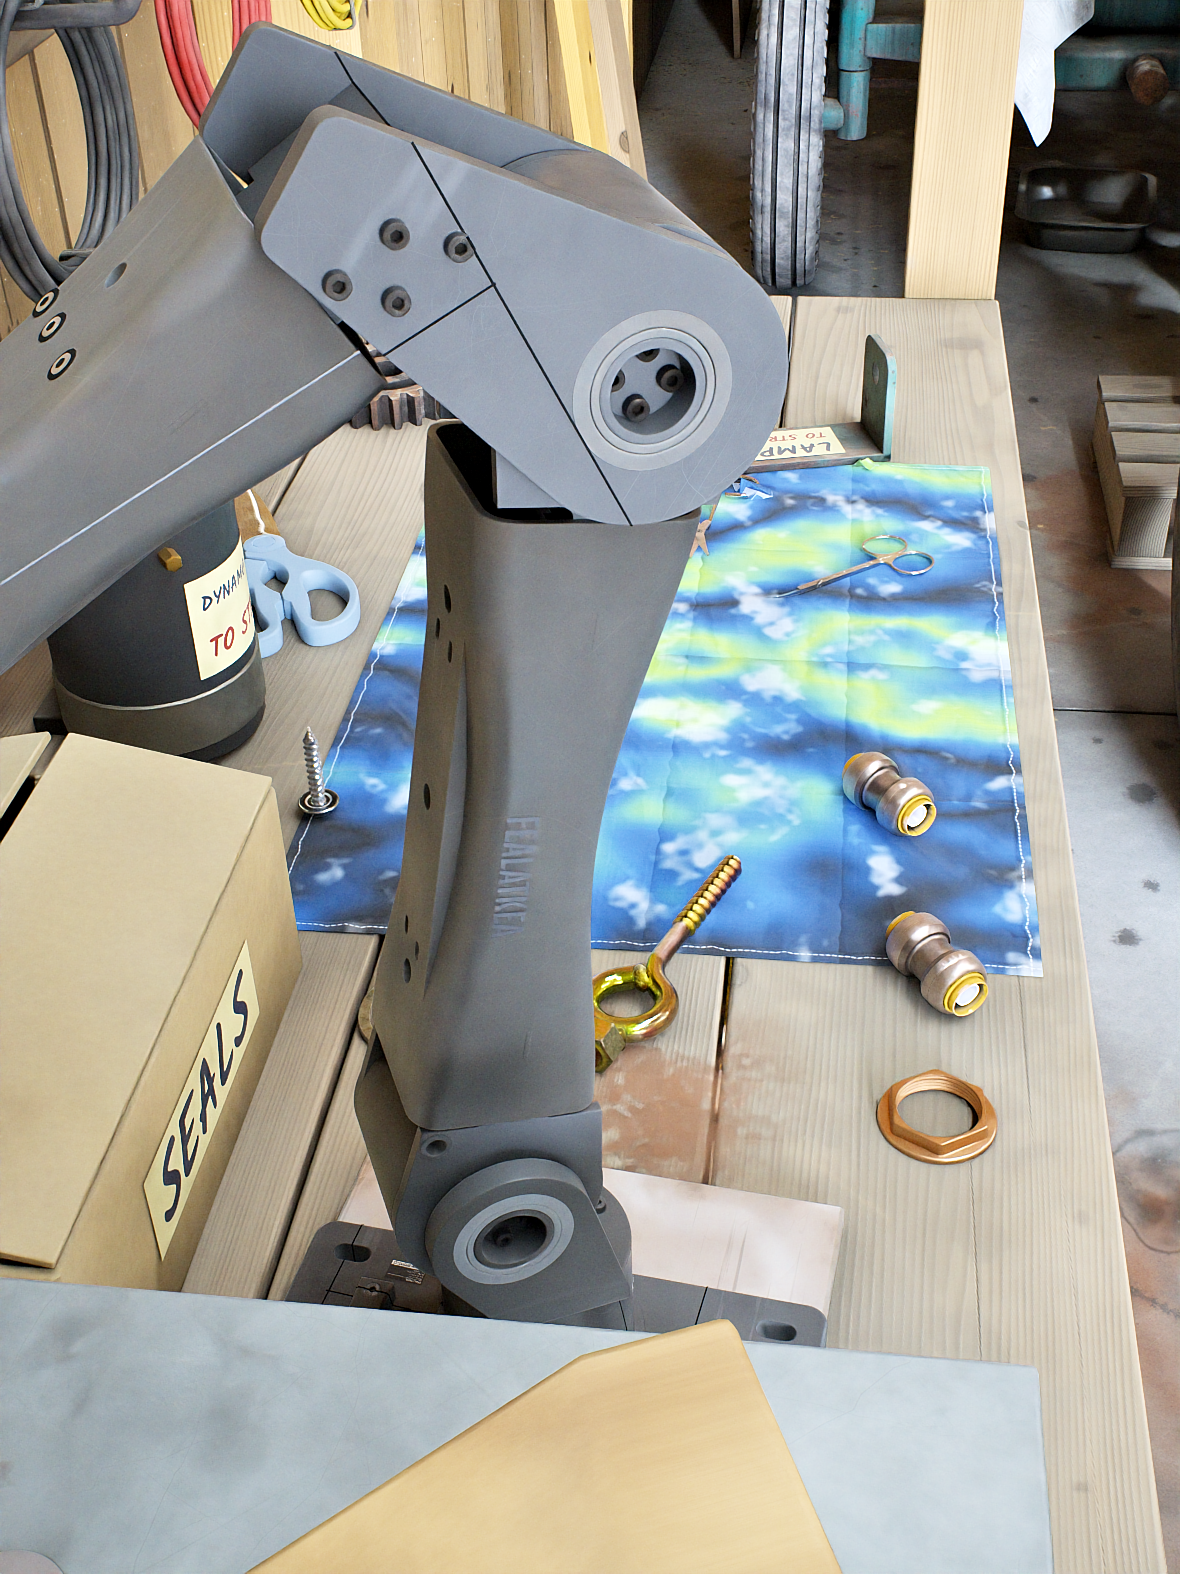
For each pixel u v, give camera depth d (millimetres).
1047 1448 630
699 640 1051
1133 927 2149
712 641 1050
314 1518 426
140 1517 427
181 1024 677
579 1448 328
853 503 1180
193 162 397
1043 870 879
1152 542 2783
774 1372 454
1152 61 3094
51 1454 441
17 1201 588
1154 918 2161
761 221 3437
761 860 889
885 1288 685
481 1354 461
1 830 810
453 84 2551
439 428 468
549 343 391
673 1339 342
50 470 382
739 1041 792
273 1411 449
